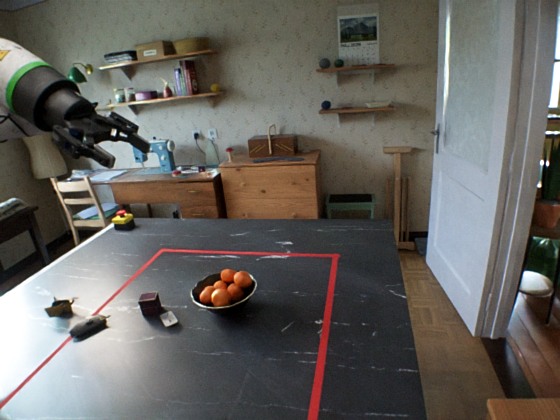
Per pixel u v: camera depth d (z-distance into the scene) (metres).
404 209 2.867
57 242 3.287
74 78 2.696
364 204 2.636
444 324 1.944
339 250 1.212
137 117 2.998
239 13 2.524
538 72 1.279
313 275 1.074
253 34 2.566
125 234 1.512
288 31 2.513
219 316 0.919
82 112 0.539
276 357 0.764
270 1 2.453
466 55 1.716
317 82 2.617
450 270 2.117
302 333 0.831
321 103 2.671
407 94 2.526
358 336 0.803
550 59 1.260
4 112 0.600
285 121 2.777
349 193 2.906
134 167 3.200
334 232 1.353
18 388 0.703
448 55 1.931
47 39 2.872
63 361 0.785
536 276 1.848
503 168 1.460
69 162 3.322
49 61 2.950
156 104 2.924
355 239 1.280
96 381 0.723
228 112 2.836
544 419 0.558
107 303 1.011
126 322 0.920
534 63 1.279
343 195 2.831
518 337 1.768
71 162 3.317
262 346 0.800
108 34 2.761
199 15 2.580
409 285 2.345
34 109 0.503
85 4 2.694
